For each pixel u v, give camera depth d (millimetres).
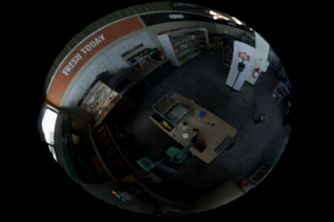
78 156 698
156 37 1881
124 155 1575
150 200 593
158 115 1527
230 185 598
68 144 555
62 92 888
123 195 466
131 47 1737
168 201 580
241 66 1051
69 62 595
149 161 606
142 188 831
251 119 1541
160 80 2939
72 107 1439
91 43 733
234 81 1653
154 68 2368
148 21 1070
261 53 535
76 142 968
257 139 1203
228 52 1781
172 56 2660
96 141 1767
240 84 1657
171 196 802
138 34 1446
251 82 1791
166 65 2599
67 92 1077
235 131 995
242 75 1362
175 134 1290
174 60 2848
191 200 671
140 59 2033
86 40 511
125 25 866
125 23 784
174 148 1149
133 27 1086
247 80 1898
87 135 1385
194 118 1316
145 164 569
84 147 1148
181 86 2724
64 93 984
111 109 2158
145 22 1071
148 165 568
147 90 2859
